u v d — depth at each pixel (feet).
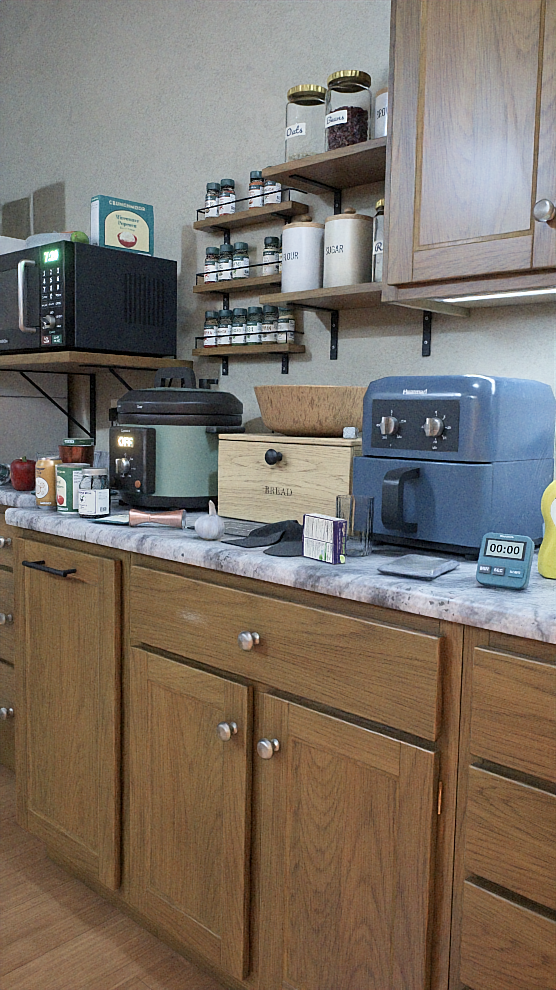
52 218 9.371
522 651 3.457
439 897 3.821
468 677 3.645
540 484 4.767
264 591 4.508
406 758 3.822
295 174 6.065
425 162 4.731
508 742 3.451
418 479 4.528
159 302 7.431
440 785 3.751
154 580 5.076
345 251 5.796
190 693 4.897
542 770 3.351
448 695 3.723
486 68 4.434
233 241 7.350
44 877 6.536
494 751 3.499
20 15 9.592
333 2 6.422
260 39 6.981
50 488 6.255
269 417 5.637
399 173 4.832
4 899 6.234
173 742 5.073
